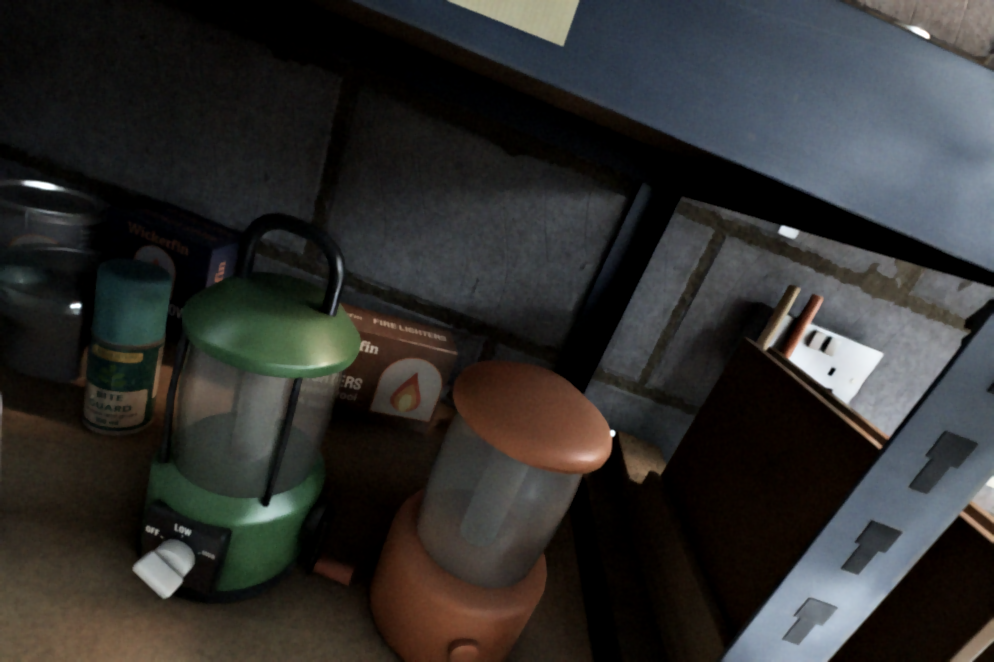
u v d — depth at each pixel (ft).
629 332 2.072
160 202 1.792
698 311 2.026
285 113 1.843
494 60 0.433
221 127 1.871
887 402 2.124
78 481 1.109
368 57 1.738
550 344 2.107
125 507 1.095
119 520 1.064
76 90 1.851
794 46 0.418
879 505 0.560
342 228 1.980
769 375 1.349
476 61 1.433
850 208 0.460
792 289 1.828
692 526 1.440
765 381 1.356
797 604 0.615
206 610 0.966
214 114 1.856
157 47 1.787
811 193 0.458
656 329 2.061
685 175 1.752
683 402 2.170
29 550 0.945
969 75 0.419
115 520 1.060
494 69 1.446
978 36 1.655
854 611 0.614
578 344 2.077
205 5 1.734
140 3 1.742
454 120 1.823
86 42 1.793
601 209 1.906
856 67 0.421
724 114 0.439
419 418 1.726
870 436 1.017
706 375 2.121
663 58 0.426
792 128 0.440
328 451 1.496
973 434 0.524
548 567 1.401
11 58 1.824
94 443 1.215
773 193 1.150
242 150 1.896
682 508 1.520
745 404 1.404
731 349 2.069
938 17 1.643
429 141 1.852
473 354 2.140
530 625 1.207
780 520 1.133
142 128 1.886
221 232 1.749
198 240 1.612
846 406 1.183
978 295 1.949
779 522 1.134
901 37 0.412
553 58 0.430
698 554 1.370
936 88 0.424
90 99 1.859
